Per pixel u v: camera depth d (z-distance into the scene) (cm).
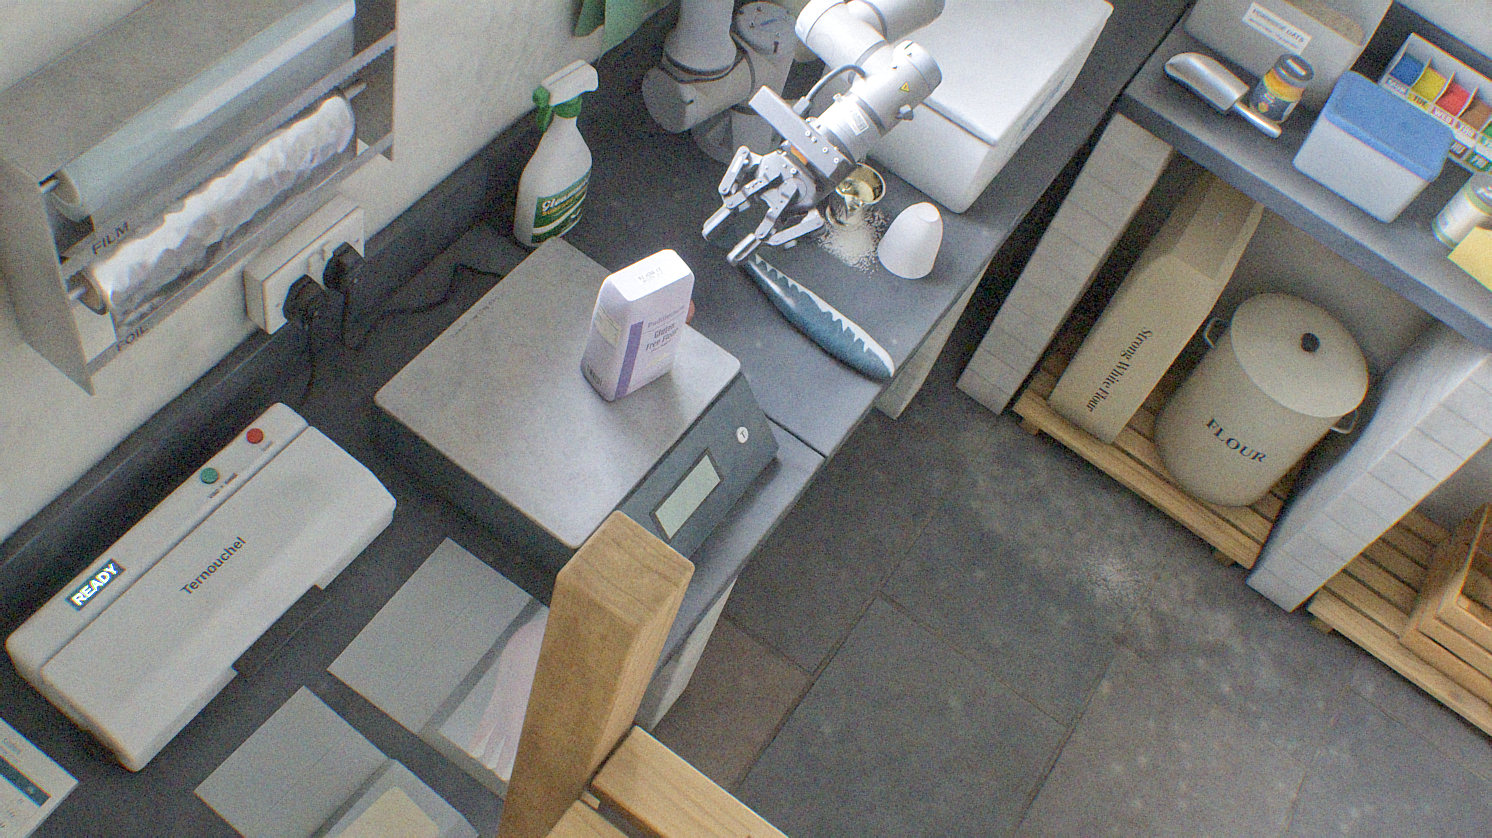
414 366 155.7
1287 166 224.6
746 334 182.0
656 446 156.6
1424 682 277.7
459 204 174.4
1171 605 282.4
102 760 135.8
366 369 167.1
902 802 247.3
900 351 185.9
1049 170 211.5
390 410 151.9
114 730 130.2
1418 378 257.9
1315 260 282.8
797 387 179.1
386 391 153.1
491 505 152.9
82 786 134.0
